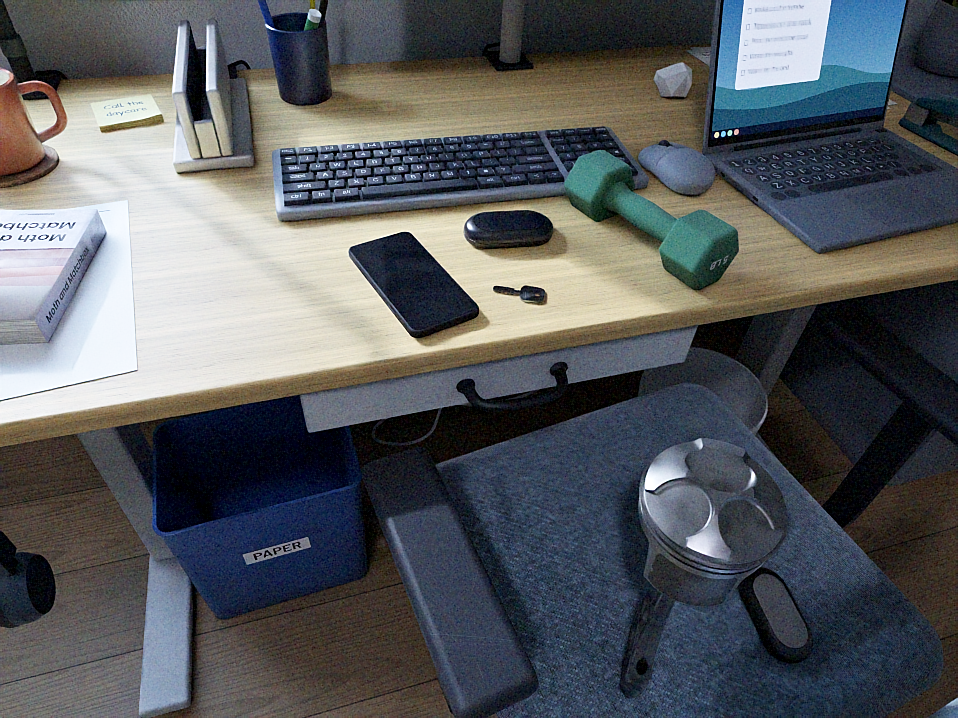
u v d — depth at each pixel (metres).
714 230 0.616
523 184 0.754
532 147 0.803
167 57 0.989
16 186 0.721
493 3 1.073
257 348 0.558
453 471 0.803
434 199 0.725
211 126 0.732
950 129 0.966
